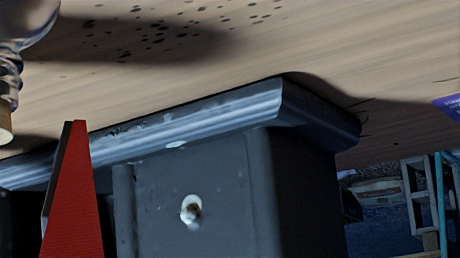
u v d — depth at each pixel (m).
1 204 0.540
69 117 0.478
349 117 0.499
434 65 0.442
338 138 0.495
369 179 4.331
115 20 0.365
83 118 0.481
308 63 0.427
